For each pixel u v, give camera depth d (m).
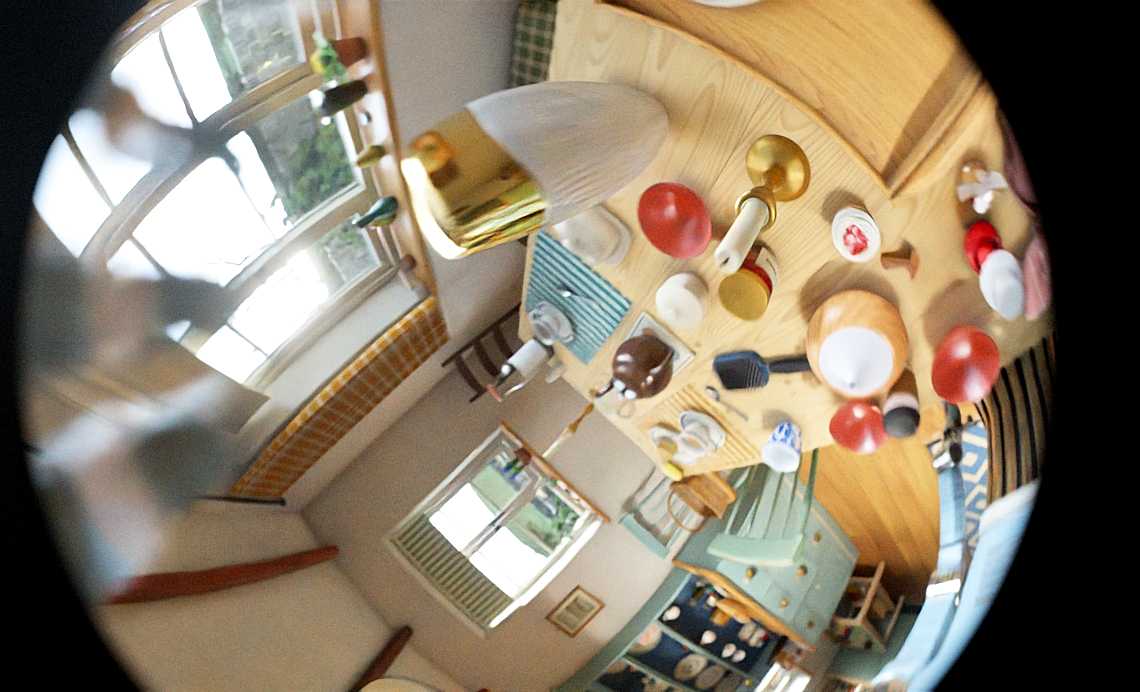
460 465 1.863
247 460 0.920
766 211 0.211
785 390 0.482
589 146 0.225
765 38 0.168
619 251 0.596
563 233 0.589
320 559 1.286
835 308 0.275
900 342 0.204
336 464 1.617
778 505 1.432
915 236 0.165
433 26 0.478
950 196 0.096
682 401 0.764
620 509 1.823
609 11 0.264
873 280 0.247
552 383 2.143
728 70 0.236
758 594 1.186
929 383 0.210
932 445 0.585
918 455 0.674
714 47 0.206
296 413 1.067
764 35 0.166
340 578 1.379
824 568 1.216
